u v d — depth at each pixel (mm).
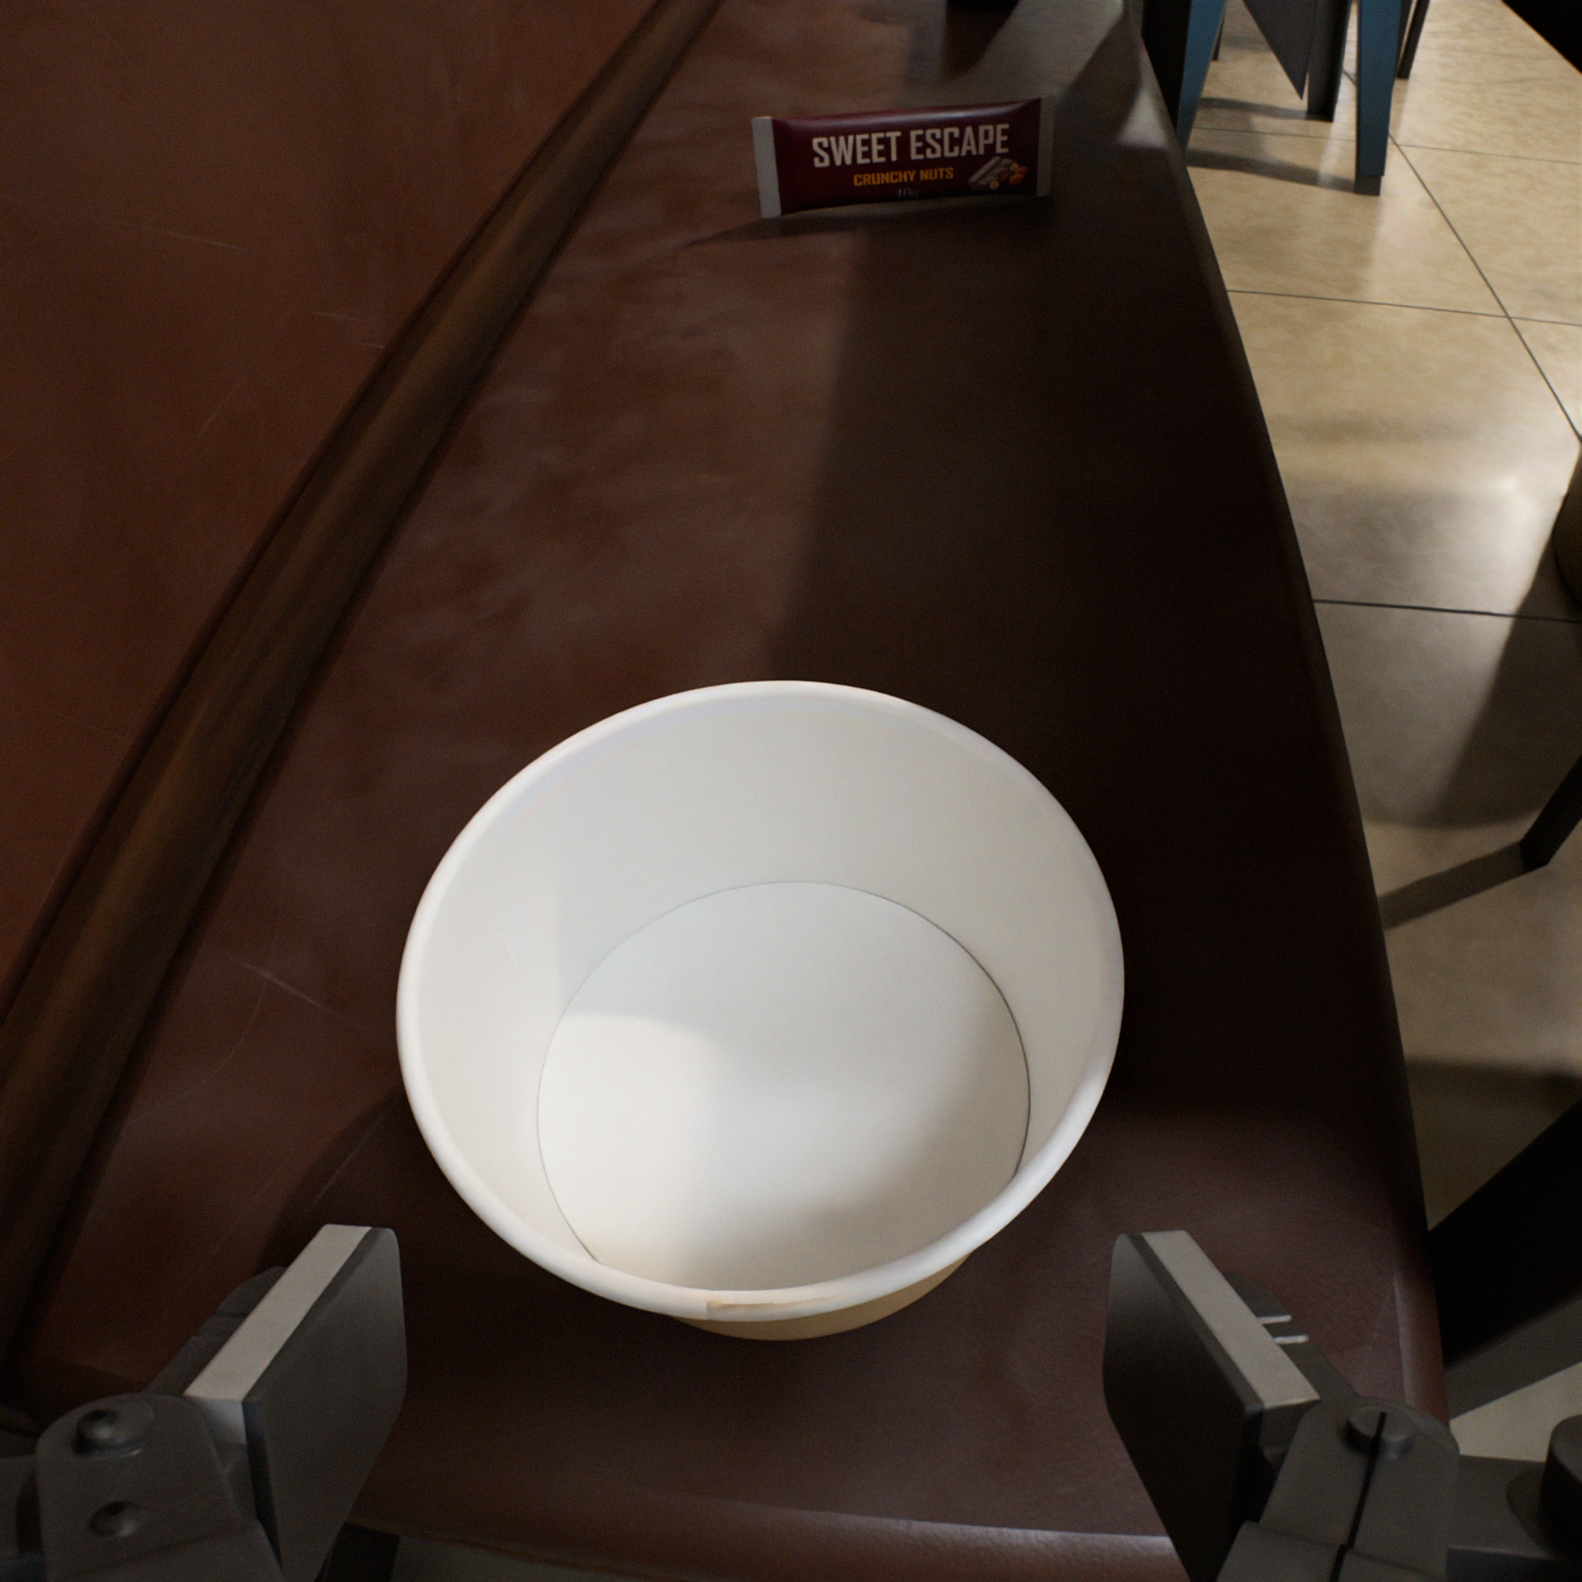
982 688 384
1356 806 349
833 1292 193
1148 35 949
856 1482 239
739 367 518
